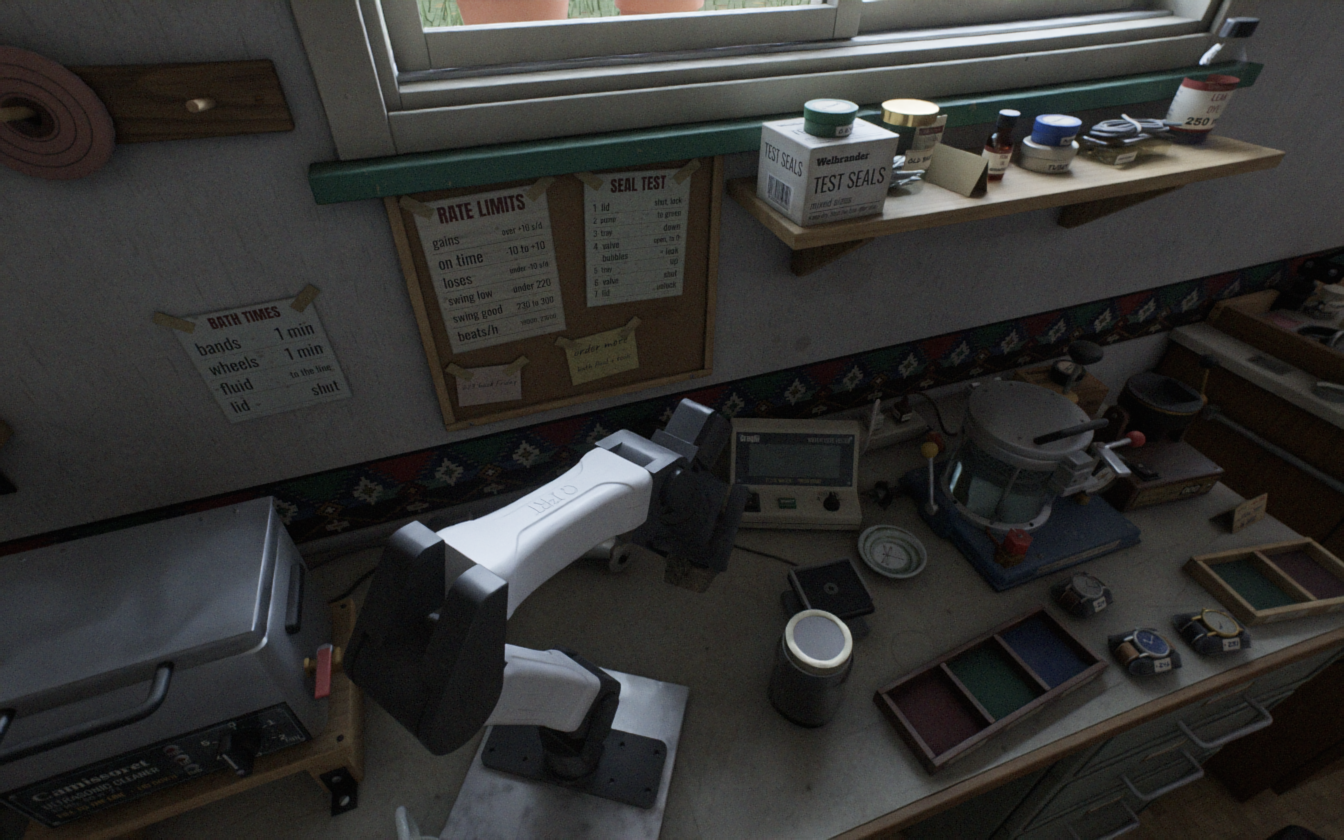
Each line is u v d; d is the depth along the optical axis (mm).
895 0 857
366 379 829
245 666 561
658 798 696
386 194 664
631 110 729
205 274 692
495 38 701
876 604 895
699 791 711
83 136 561
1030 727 764
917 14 878
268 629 574
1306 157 1199
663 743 731
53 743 482
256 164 648
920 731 753
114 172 615
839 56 789
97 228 636
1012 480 891
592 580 928
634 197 792
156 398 753
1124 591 911
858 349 1105
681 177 796
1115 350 1374
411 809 697
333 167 651
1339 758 1323
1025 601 898
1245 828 1474
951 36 871
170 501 838
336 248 721
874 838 691
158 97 578
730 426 674
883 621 875
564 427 989
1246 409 1309
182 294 696
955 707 775
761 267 935
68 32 551
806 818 690
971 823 1093
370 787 714
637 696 784
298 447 854
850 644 707
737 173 833
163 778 609
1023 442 860
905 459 1121
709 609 890
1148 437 1024
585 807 689
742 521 984
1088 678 789
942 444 1119
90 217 629
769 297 972
